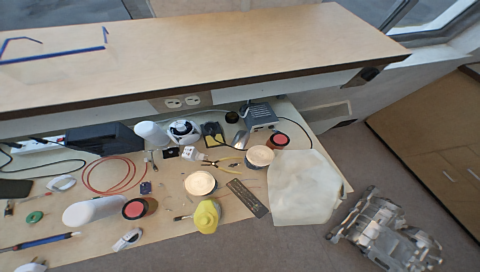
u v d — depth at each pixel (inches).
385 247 38.44
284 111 28.84
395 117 54.04
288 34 13.00
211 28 13.33
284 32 13.15
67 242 18.52
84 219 14.90
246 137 25.25
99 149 23.04
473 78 35.81
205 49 11.80
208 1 13.85
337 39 12.71
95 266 43.30
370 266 44.02
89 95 9.33
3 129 11.58
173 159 23.89
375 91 40.88
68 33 12.68
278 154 23.17
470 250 46.16
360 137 65.13
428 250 37.92
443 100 42.14
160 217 19.95
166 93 10.14
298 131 26.69
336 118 43.00
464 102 38.89
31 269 15.98
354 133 66.08
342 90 36.18
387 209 42.17
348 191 21.83
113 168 23.07
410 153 53.13
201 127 26.24
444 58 31.90
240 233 47.60
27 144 23.45
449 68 37.41
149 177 22.47
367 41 12.62
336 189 18.65
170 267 43.38
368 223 41.73
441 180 47.66
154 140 22.05
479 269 43.98
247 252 45.28
